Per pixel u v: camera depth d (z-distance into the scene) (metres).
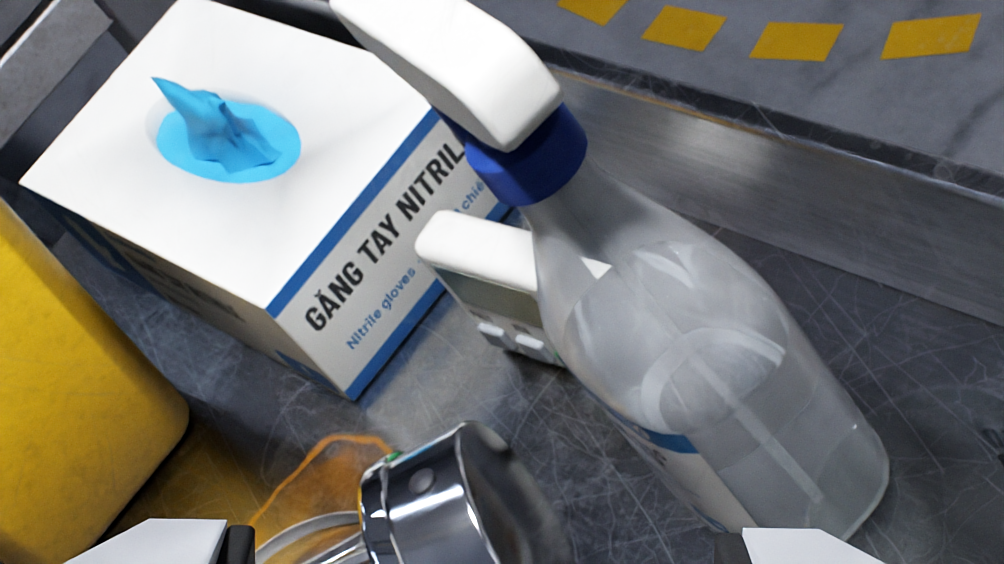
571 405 0.826
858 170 0.710
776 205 0.783
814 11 2.316
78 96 3.039
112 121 1.002
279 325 0.861
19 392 0.876
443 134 0.885
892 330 0.764
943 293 0.747
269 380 0.932
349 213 0.867
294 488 0.880
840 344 0.773
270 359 0.941
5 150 3.053
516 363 0.856
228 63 0.980
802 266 0.806
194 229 0.912
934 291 0.751
